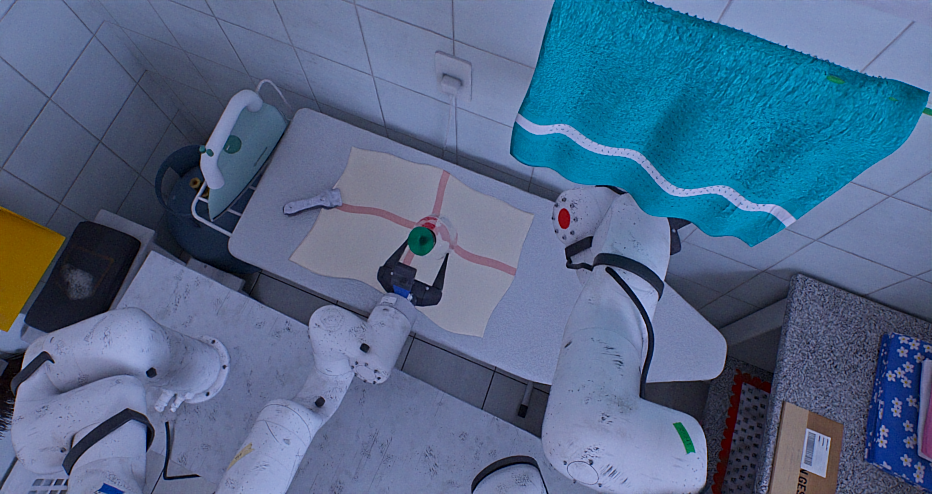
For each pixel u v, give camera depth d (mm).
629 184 541
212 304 1105
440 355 1991
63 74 1386
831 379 1117
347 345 845
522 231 1202
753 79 367
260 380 1061
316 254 1176
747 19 707
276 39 1197
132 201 1758
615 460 440
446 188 1231
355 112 1357
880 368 1113
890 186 872
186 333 1086
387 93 1217
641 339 551
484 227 1204
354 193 1221
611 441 442
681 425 451
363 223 1200
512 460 713
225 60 1381
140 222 1824
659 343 1133
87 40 1420
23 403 720
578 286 1167
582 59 415
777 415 1092
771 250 1176
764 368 1564
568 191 710
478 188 1233
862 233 1004
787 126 399
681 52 373
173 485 1839
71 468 674
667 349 1129
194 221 1735
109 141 1593
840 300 1169
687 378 1116
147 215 1845
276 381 1061
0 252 1256
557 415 465
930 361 1078
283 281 2065
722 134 411
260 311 1103
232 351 1077
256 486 692
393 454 1024
